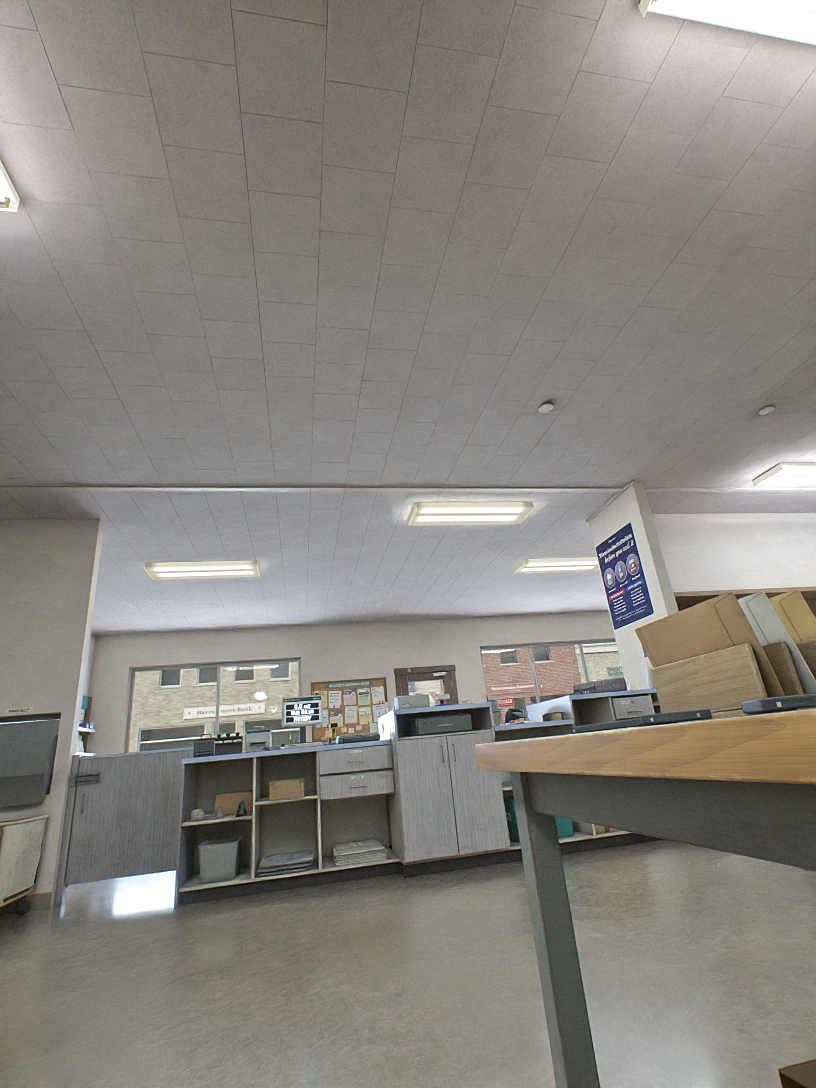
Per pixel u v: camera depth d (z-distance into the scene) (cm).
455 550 670.8
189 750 449.8
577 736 56.5
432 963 219.7
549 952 73.6
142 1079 156.0
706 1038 148.7
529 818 79.5
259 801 389.1
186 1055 166.9
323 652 956.0
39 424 362.7
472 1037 161.0
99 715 855.8
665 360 360.6
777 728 32.8
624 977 190.3
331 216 243.1
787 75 206.5
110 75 187.0
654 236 268.8
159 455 411.0
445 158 223.8
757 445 485.4
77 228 237.3
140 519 509.7
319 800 392.6
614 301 306.9
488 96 203.9
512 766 74.0
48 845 402.8
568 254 274.3
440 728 409.1
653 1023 158.9
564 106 209.5
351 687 941.2
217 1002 202.9
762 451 497.3
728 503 609.0
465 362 343.9
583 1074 69.2
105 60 183.0
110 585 673.6
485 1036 160.8
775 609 79.4
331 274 271.8
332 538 597.2
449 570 744.2
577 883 316.9
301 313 293.9
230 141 210.2
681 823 48.6
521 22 183.8
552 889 76.6
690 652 82.6
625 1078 135.0
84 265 254.6
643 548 515.5
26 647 449.4
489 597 901.6
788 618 77.8
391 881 367.5
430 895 322.4
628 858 366.2
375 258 265.6
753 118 220.2
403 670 967.7
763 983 176.2
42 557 478.4
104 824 420.2
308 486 479.3
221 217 238.7
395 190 234.6
